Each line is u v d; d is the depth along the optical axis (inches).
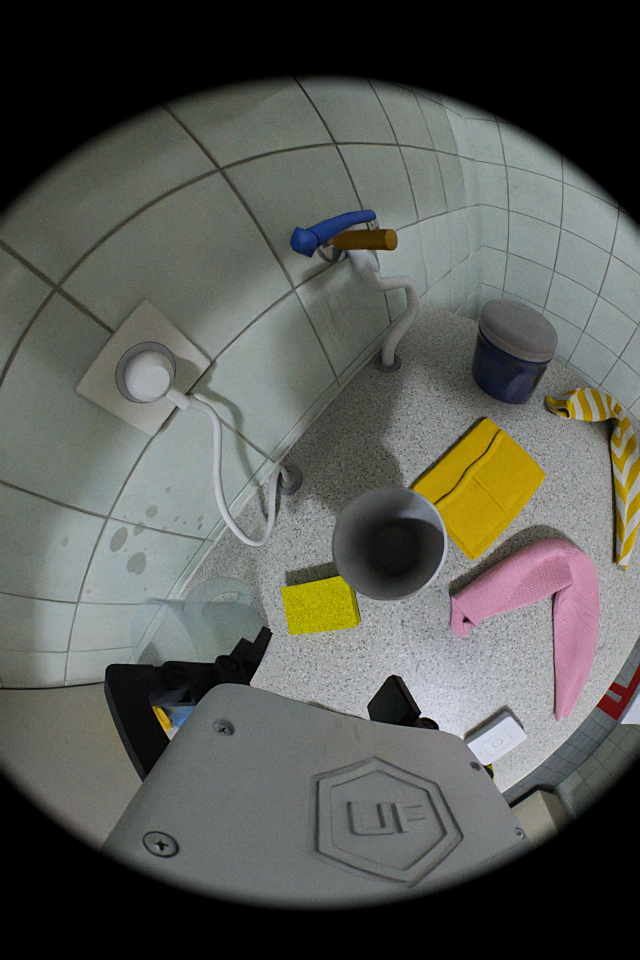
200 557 13.07
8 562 3.64
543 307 13.72
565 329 13.30
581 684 3.30
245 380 8.73
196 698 2.37
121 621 10.26
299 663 9.55
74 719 5.53
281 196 3.73
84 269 2.18
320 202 4.51
